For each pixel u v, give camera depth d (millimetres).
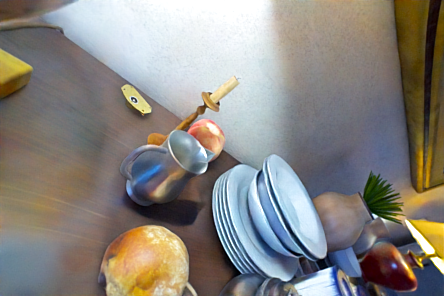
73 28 321
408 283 893
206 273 296
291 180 463
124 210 249
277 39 377
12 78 191
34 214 171
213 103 300
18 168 179
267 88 460
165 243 205
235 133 554
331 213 541
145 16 323
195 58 392
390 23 365
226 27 353
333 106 513
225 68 415
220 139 405
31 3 105
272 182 325
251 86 453
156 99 451
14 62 200
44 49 267
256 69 423
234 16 340
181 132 250
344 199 565
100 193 234
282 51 397
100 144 268
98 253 197
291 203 450
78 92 278
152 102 418
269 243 342
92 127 270
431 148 622
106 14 312
